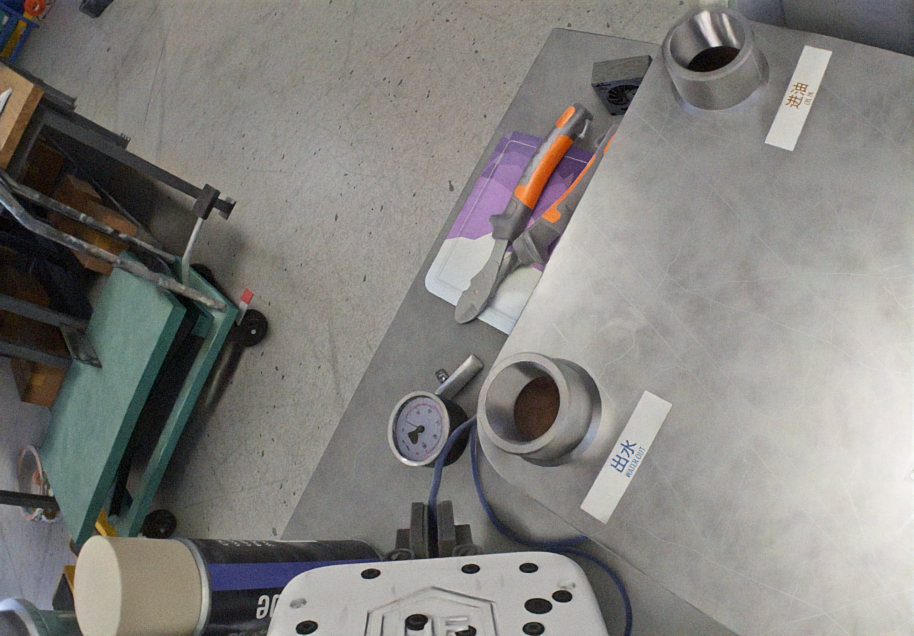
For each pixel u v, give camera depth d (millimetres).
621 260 265
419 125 1763
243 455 1763
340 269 1759
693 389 232
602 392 252
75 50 4555
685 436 228
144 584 281
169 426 1719
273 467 1680
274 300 1884
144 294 1673
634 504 231
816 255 220
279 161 2102
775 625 189
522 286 461
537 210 474
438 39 1842
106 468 1564
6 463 2876
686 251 250
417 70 1847
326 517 499
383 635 153
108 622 268
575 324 268
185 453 1927
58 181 3011
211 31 2854
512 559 191
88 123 2812
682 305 244
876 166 214
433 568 187
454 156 1651
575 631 152
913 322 193
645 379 244
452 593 174
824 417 202
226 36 2723
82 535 1566
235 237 2112
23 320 2468
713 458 220
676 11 1405
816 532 192
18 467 2343
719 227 245
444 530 238
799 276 221
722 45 264
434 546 262
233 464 1777
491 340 464
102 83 3685
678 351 240
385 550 459
